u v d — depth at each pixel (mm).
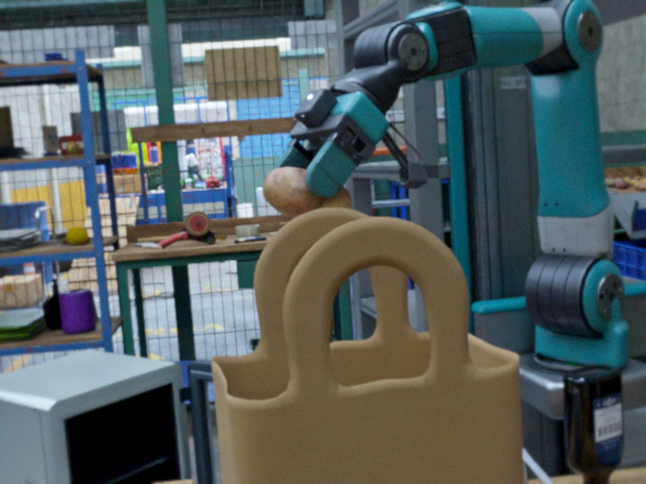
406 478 523
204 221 3534
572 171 1105
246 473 498
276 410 498
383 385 514
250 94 3974
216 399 589
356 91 872
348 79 891
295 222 611
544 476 775
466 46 946
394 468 520
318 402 506
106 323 3469
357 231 502
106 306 3463
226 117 12701
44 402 2301
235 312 6512
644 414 1609
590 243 1116
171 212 3945
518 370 537
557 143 1108
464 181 1266
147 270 9443
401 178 929
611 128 6274
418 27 914
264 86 3977
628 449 1438
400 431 519
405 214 6776
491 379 529
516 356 546
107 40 3888
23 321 3557
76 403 2339
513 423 535
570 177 1109
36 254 3420
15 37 3848
